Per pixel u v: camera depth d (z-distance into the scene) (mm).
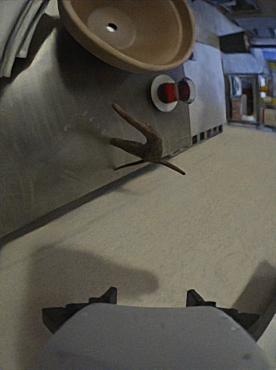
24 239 378
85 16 202
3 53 140
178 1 201
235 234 287
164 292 220
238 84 1380
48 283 254
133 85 341
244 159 565
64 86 257
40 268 288
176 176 547
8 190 248
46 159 281
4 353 88
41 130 259
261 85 1107
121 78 318
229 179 467
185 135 501
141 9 237
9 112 212
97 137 332
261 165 499
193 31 237
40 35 186
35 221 450
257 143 691
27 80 211
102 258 303
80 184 341
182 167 598
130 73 325
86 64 264
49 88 241
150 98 380
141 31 278
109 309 82
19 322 164
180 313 76
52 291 238
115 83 314
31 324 167
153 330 54
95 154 342
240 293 181
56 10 174
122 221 396
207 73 646
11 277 260
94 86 291
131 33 278
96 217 427
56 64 231
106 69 291
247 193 388
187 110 473
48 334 156
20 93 213
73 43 231
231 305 169
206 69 634
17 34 131
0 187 237
